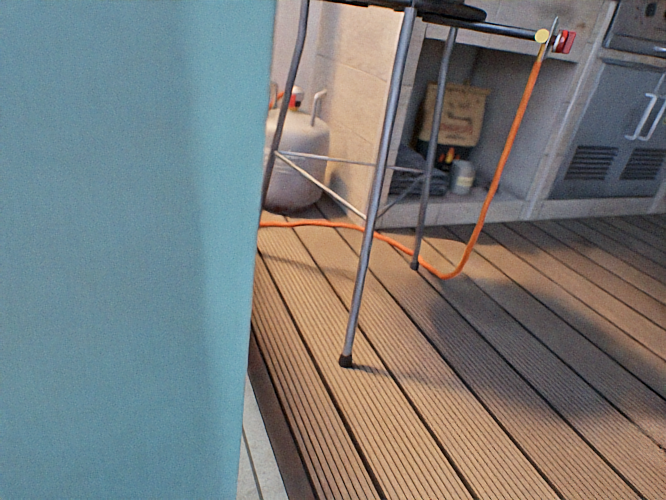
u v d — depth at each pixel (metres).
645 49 1.702
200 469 0.482
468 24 0.804
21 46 0.240
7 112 0.252
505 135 1.920
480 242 1.641
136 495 0.463
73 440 0.393
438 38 1.321
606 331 1.236
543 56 0.743
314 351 0.991
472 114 1.918
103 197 0.297
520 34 0.773
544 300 1.337
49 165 0.274
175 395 0.413
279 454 0.749
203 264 0.353
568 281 1.470
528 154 1.814
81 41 0.249
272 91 1.887
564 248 1.711
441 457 0.793
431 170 1.198
